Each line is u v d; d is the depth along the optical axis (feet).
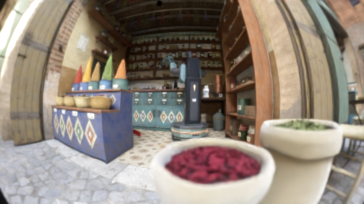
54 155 1.673
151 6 6.031
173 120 7.245
